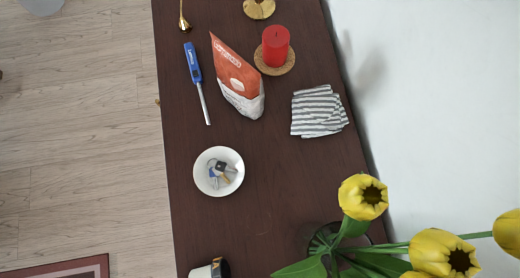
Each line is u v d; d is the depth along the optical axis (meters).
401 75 0.425
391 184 0.521
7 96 1.507
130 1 1.665
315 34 0.649
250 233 0.535
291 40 0.645
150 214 1.343
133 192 1.370
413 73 0.395
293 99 0.591
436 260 0.162
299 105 0.587
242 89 0.471
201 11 0.667
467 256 0.174
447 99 0.337
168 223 1.332
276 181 0.561
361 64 0.556
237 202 0.551
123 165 1.406
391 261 0.293
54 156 1.419
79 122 1.467
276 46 0.545
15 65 1.557
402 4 0.391
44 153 1.423
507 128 0.265
